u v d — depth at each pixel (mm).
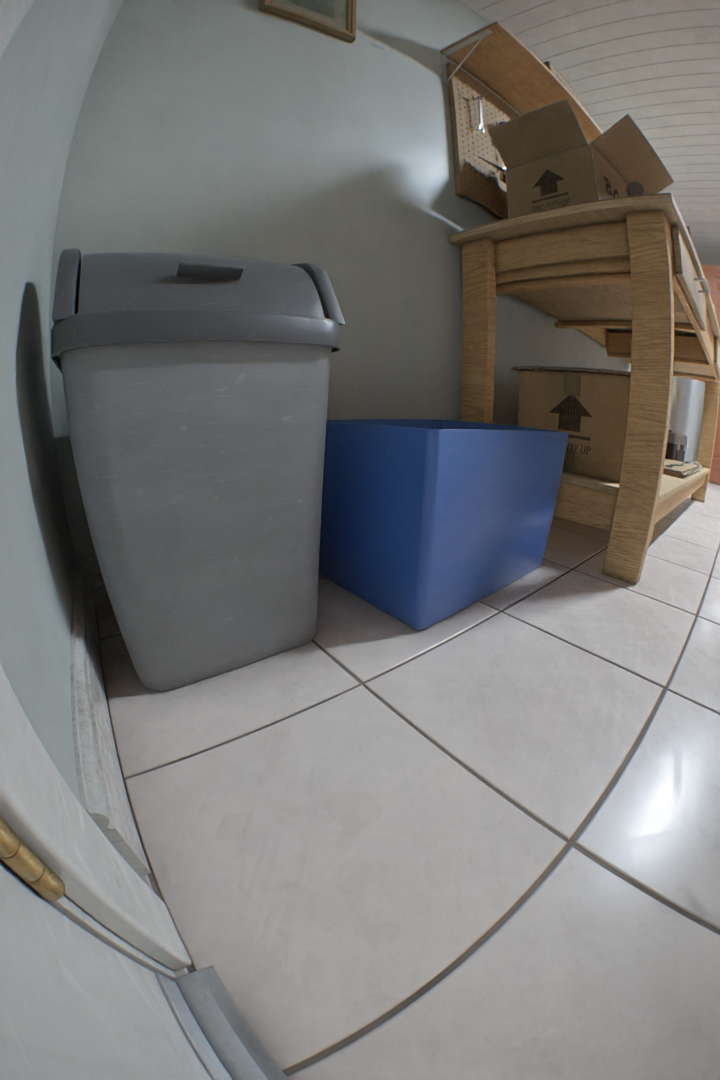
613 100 869
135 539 372
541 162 633
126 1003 77
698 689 414
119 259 298
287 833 286
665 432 624
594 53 587
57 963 60
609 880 211
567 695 447
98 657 479
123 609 395
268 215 600
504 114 790
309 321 395
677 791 276
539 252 743
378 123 625
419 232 813
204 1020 120
